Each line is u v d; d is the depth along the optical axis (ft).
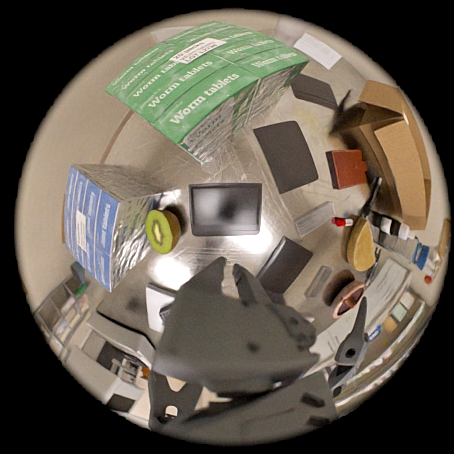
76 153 1.547
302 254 0.720
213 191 0.609
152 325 0.852
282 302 0.840
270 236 0.691
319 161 0.583
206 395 4.945
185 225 0.660
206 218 0.643
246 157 0.578
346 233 0.709
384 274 2.414
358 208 0.663
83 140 1.532
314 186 0.622
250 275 0.350
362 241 0.634
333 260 0.762
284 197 0.636
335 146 0.553
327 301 0.889
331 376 0.235
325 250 0.734
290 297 0.830
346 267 0.794
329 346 2.601
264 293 0.292
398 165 0.337
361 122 0.463
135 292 0.790
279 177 0.598
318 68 0.353
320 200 0.644
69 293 2.384
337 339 2.565
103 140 2.281
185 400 0.199
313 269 0.770
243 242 0.695
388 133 0.266
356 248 0.650
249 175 0.603
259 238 0.692
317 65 0.340
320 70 0.358
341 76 0.339
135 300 0.817
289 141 0.546
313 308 0.897
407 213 0.448
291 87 0.448
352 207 0.660
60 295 2.029
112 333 0.790
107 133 2.241
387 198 0.643
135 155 0.540
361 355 0.205
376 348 1.460
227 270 0.740
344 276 0.820
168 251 0.552
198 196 0.613
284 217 0.665
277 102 0.488
